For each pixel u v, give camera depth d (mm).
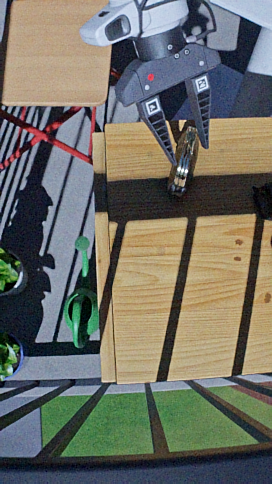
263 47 993
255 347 572
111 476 244
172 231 619
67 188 1444
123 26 419
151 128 529
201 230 619
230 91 1533
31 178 1457
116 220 625
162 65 475
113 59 1593
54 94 1034
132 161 651
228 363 567
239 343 574
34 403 701
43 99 1030
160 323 583
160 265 606
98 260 632
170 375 564
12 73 1054
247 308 587
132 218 625
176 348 574
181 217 625
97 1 1123
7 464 249
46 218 1416
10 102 1030
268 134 662
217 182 640
